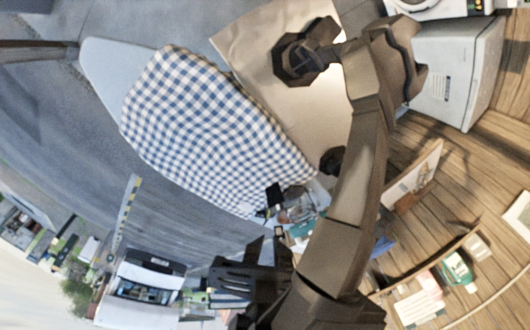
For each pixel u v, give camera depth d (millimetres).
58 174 1025
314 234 67
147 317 1951
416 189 826
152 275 2552
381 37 76
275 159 442
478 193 456
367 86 82
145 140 329
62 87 560
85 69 171
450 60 448
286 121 566
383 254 809
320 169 753
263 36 364
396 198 808
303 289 53
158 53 214
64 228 1263
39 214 1381
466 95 470
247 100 321
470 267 317
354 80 88
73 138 868
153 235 2219
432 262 453
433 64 595
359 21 756
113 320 1348
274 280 135
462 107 549
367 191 60
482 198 420
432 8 322
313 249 63
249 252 175
